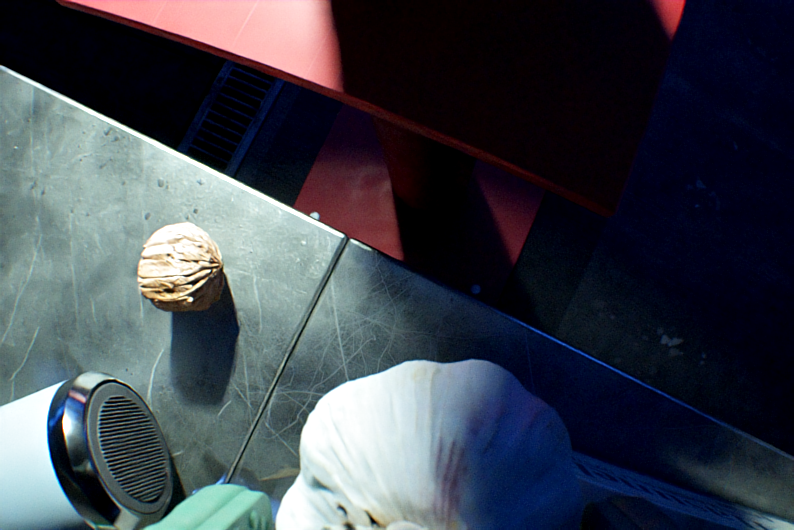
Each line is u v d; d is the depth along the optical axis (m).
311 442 0.085
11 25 1.291
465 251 1.153
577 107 0.260
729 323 1.119
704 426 0.275
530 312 1.151
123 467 0.233
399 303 0.290
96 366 0.299
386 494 0.074
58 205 0.307
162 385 0.295
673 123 1.156
